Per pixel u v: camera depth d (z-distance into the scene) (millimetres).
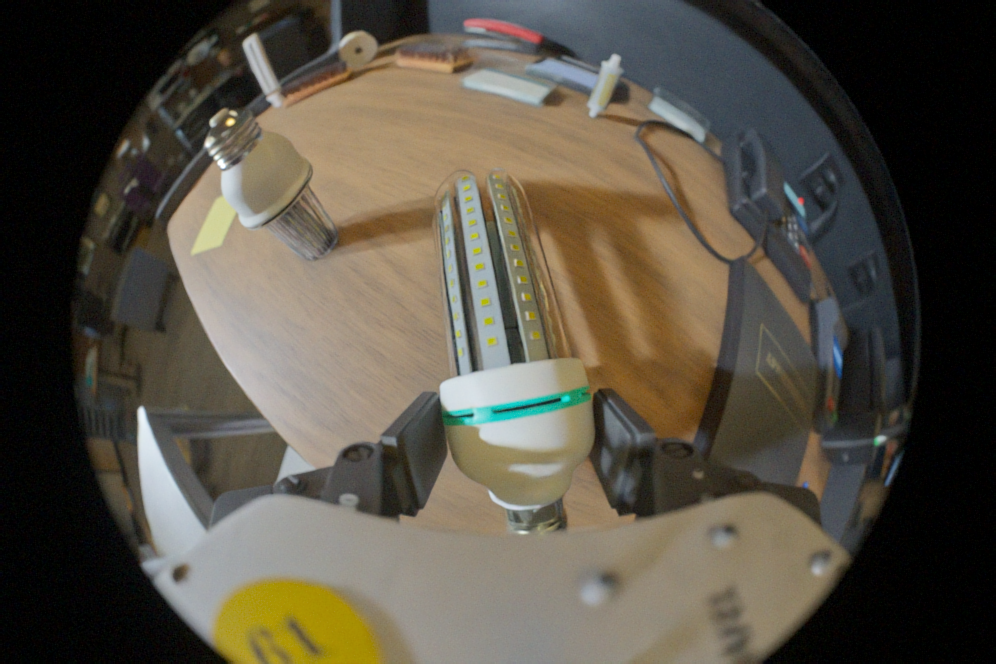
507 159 168
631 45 189
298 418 115
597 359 137
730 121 201
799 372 130
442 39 266
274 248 138
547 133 182
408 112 181
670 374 138
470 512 113
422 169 160
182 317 787
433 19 243
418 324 134
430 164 162
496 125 180
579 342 138
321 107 187
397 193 154
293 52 487
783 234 160
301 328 128
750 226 172
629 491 57
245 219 76
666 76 210
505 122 182
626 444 60
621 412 70
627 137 196
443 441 98
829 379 117
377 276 138
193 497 116
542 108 195
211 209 144
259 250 137
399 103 186
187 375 722
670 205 175
